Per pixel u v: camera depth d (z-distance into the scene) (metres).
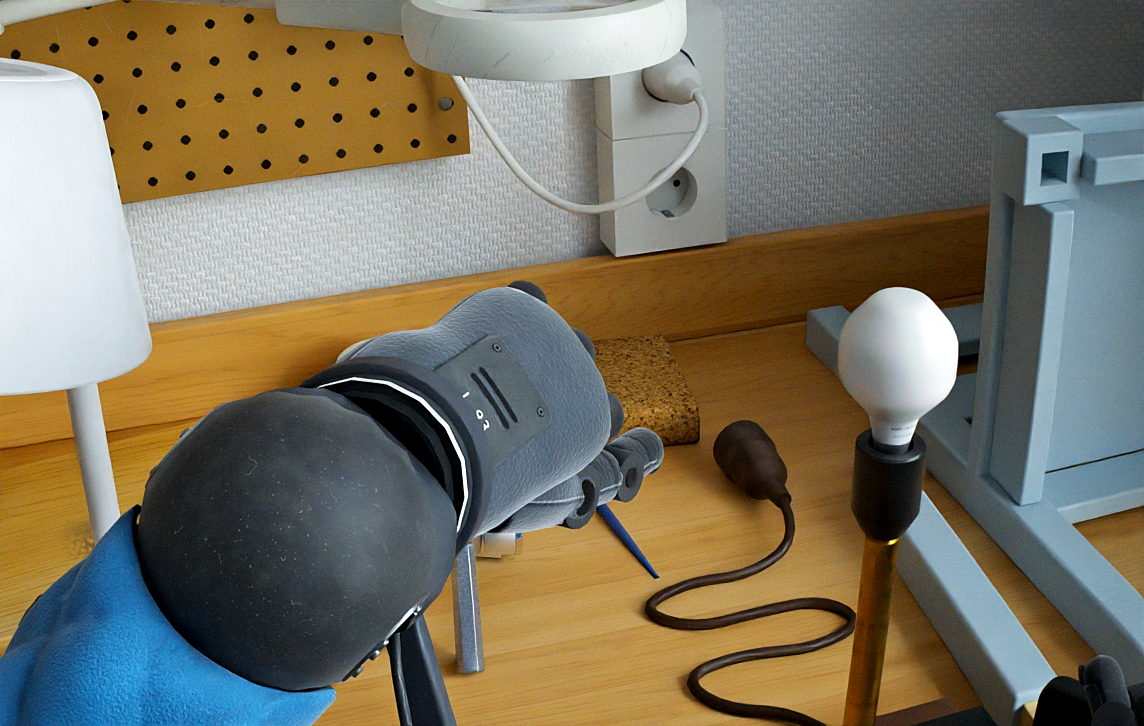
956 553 0.772
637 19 0.553
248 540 0.336
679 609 0.809
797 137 1.076
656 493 0.916
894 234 1.086
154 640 0.347
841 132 1.080
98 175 0.571
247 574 0.337
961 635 0.725
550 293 1.060
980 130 1.098
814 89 1.061
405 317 1.050
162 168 0.983
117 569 0.354
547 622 0.811
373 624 0.347
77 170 0.556
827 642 0.760
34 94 0.541
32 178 0.537
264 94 0.972
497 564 0.865
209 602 0.342
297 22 0.657
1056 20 1.065
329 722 0.754
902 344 0.497
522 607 0.826
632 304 1.075
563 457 0.482
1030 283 0.755
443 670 0.783
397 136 1.000
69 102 0.555
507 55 0.554
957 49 1.064
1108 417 0.838
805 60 1.050
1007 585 0.788
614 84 0.998
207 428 0.356
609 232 1.061
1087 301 0.796
